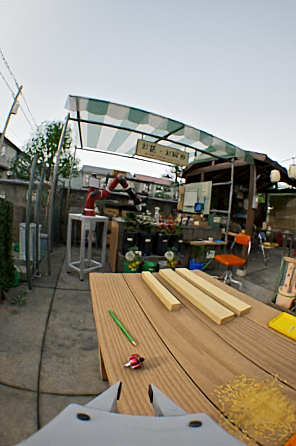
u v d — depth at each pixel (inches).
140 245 95.14
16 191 134.78
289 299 47.41
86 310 56.76
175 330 15.87
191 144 112.01
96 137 121.89
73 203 159.71
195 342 13.81
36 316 43.39
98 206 169.95
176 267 101.25
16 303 45.37
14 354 23.29
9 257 50.12
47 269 78.14
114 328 15.04
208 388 7.73
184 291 24.71
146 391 7.57
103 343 12.38
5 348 23.40
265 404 4.63
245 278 108.27
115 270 96.95
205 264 123.52
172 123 80.39
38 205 72.71
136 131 96.28
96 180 93.79
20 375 17.87
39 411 10.64
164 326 16.52
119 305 19.90
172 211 202.42
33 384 17.34
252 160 105.96
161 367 10.29
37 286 63.46
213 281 31.20
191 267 99.46
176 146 122.48
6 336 27.84
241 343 12.96
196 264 97.23
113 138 119.87
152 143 101.24
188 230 115.50
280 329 13.50
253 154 110.14
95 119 87.47
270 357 9.84
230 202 126.10
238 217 229.89
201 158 146.32
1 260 41.24
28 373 19.82
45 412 11.15
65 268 92.57
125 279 28.62
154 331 15.45
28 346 28.78
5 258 46.32
